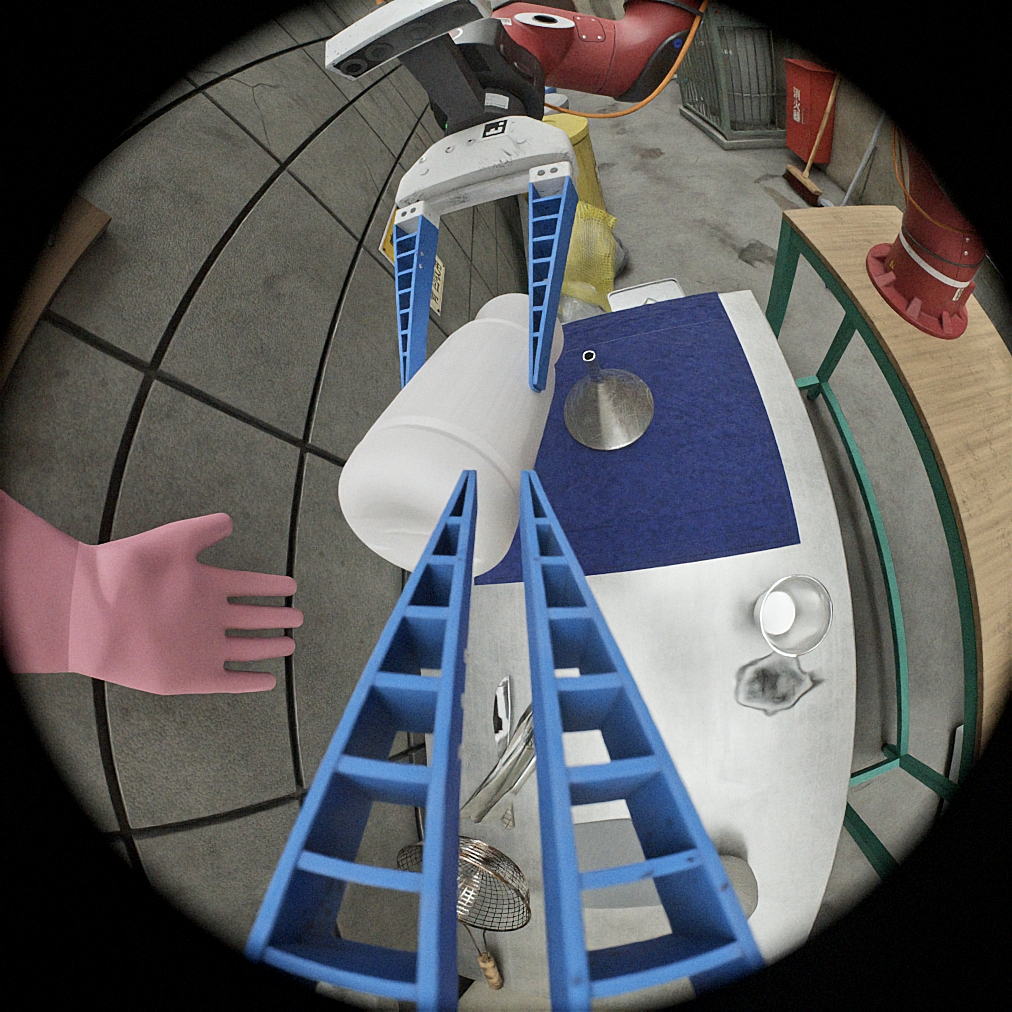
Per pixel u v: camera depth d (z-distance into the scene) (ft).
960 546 0.773
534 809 1.189
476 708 1.417
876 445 2.923
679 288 3.208
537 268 0.541
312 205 1.318
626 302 3.405
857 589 2.716
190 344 0.828
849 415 3.140
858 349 3.199
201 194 0.752
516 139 0.489
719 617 1.163
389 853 1.102
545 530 0.268
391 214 1.968
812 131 2.992
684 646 1.185
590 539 1.423
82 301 0.450
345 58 0.287
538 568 0.222
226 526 0.759
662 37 0.416
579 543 1.436
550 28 0.412
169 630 0.531
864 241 1.138
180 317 0.808
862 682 2.410
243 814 0.672
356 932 0.727
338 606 1.313
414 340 0.635
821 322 3.484
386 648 0.166
